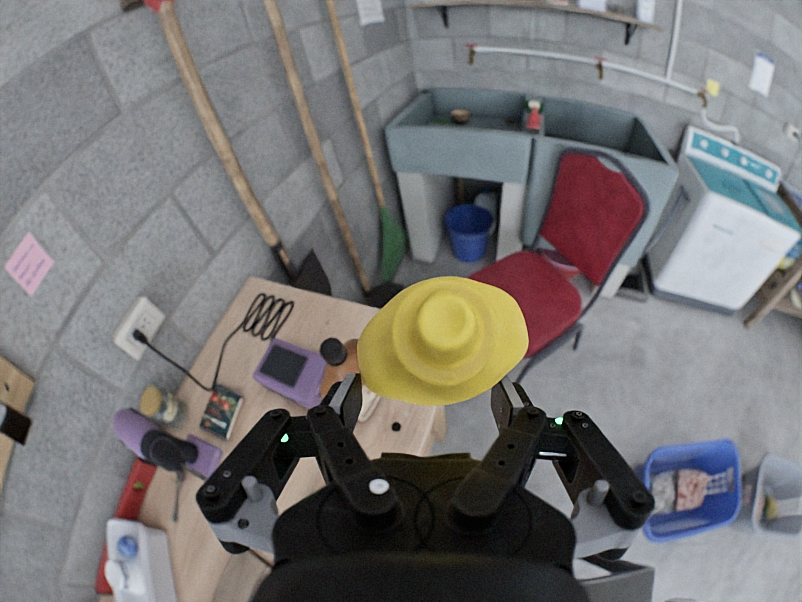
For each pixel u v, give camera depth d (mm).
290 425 109
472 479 69
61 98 192
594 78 1126
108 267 382
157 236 481
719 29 530
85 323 341
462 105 1517
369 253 1461
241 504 67
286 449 107
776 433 711
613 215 829
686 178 1055
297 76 650
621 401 1171
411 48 1362
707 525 533
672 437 986
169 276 529
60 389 279
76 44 167
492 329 106
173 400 497
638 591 255
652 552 690
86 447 317
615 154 885
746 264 943
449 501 70
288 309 673
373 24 982
